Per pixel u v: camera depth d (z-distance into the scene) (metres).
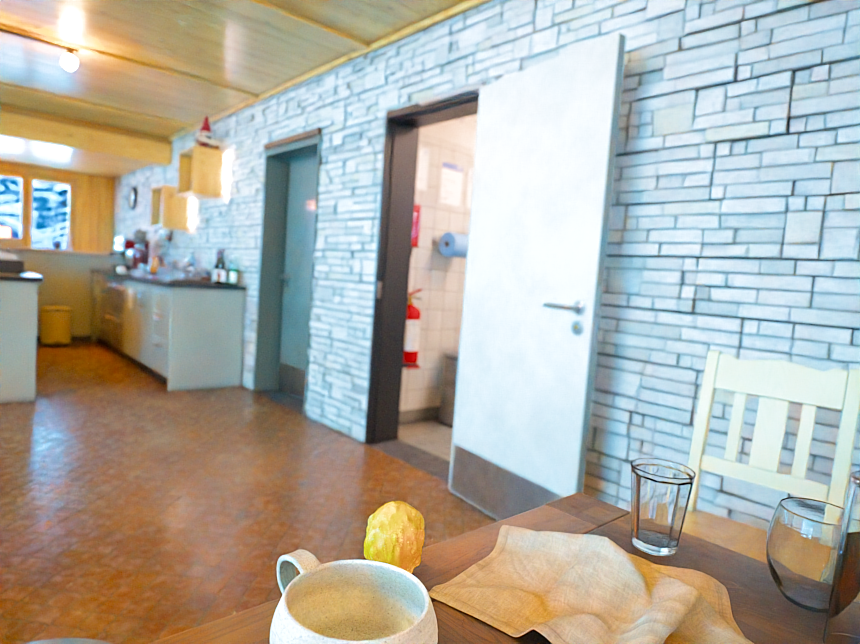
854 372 1.423
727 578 0.615
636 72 2.185
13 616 1.610
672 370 2.086
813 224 1.740
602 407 2.291
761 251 1.851
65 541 2.062
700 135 2.011
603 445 2.306
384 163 3.396
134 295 5.380
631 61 2.211
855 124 1.664
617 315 2.256
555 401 2.245
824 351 1.710
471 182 4.303
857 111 1.650
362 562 0.484
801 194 1.778
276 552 2.109
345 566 0.484
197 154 5.079
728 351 1.937
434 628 0.421
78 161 7.300
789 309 1.795
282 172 4.737
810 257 1.748
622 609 0.523
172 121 5.714
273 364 4.873
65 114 5.732
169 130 6.149
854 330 1.673
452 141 4.137
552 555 0.605
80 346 6.460
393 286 3.541
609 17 2.275
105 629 1.591
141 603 1.726
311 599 0.475
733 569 0.637
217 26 3.360
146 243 6.642
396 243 3.520
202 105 5.081
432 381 4.259
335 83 3.842
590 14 2.360
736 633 0.484
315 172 4.434
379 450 3.434
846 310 1.694
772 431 1.530
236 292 4.868
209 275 5.347
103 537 2.116
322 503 2.591
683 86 2.040
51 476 2.652
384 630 0.468
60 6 3.207
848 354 1.668
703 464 1.632
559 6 2.456
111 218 8.647
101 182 8.502
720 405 1.958
